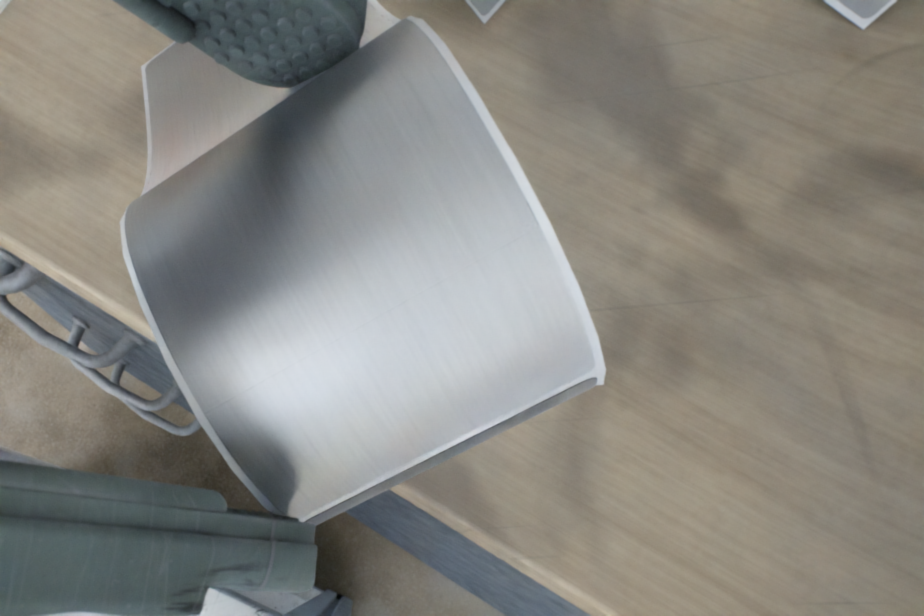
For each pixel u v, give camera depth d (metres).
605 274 0.307
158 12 0.136
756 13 0.324
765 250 0.303
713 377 0.294
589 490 0.290
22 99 0.350
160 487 0.104
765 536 0.281
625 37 0.327
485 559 0.590
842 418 0.287
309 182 0.121
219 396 0.124
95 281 0.328
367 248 0.118
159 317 0.126
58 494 0.092
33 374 1.284
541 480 0.292
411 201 0.116
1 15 0.360
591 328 0.121
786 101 0.314
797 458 0.285
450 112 0.116
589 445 0.293
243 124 0.157
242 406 0.124
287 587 0.120
